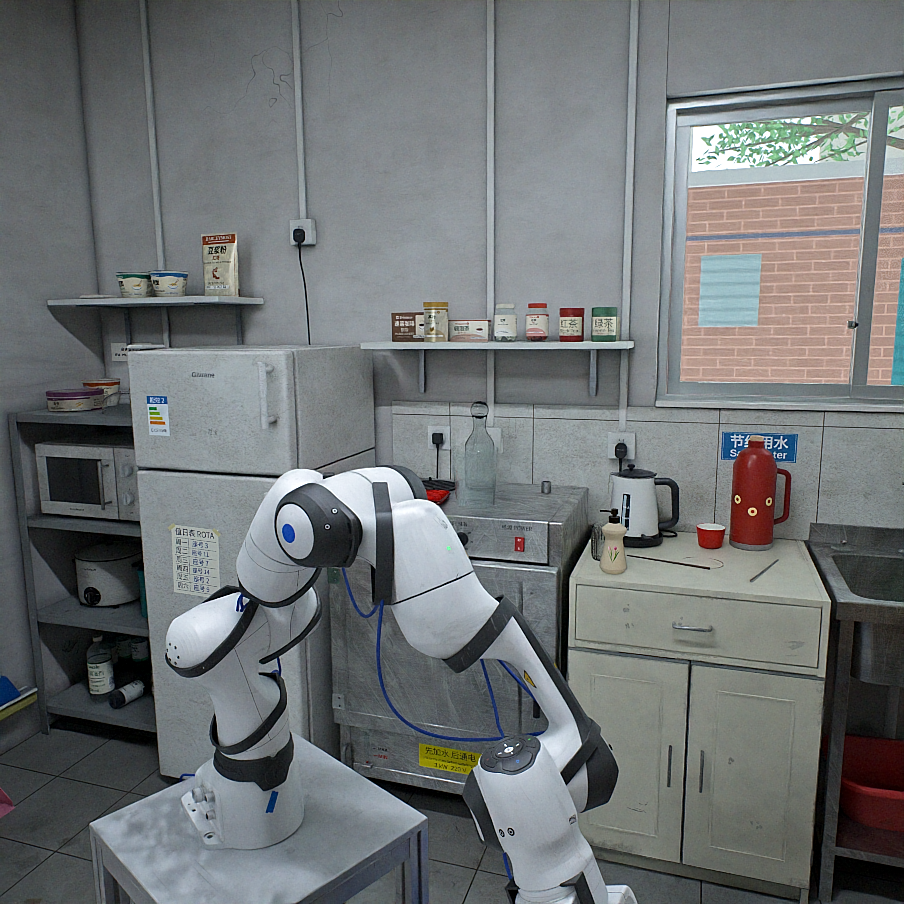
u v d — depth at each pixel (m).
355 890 1.132
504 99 2.441
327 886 1.088
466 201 2.533
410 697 2.229
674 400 2.440
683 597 1.946
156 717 2.478
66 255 2.894
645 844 2.069
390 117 2.568
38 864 2.156
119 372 3.089
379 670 0.923
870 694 2.383
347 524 0.890
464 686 2.168
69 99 2.875
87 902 2.011
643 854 2.075
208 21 2.719
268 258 2.796
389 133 2.578
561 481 2.576
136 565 2.830
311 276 2.753
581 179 2.407
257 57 2.683
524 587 2.062
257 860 1.132
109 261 3.017
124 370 3.080
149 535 2.366
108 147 2.934
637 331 2.427
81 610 2.802
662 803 2.034
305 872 1.106
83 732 2.863
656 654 1.992
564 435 2.548
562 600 2.094
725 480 2.409
